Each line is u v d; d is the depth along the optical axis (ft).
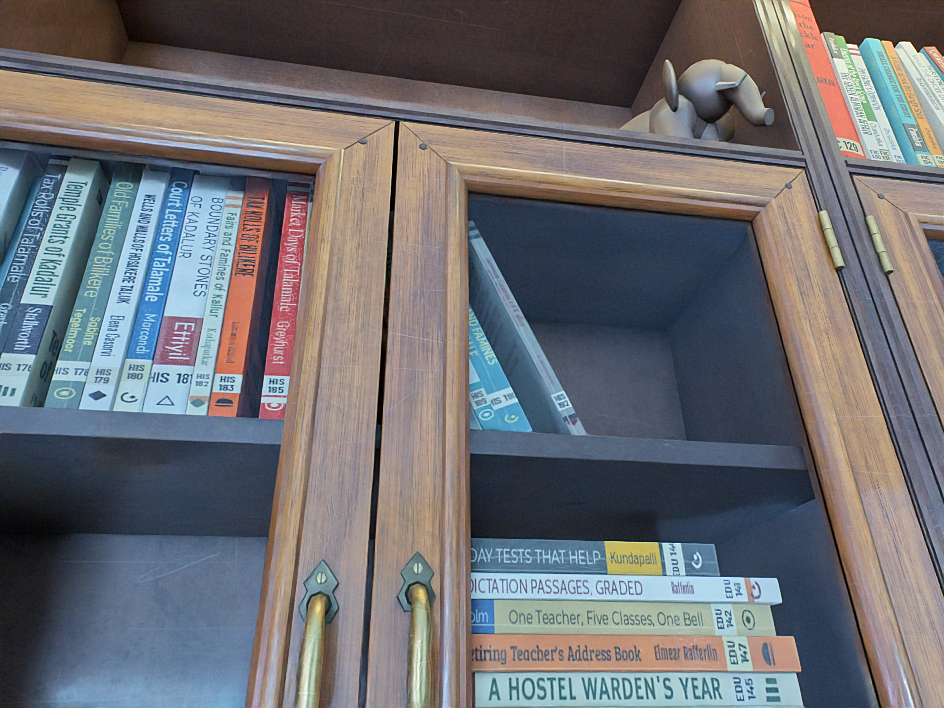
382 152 1.504
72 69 1.461
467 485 1.186
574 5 2.549
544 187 1.543
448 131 1.568
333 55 2.728
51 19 2.056
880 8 2.586
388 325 1.299
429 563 1.102
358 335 1.278
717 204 1.609
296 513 1.097
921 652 1.174
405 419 1.213
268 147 1.447
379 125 1.540
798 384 1.420
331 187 1.422
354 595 1.061
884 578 1.223
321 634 0.943
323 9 2.552
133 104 1.447
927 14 2.613
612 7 2.559
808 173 1.714
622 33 2.656
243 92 1.515
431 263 1.384
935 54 2.154
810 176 1.705
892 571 1.236
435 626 1.059
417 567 1.084
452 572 1.094
